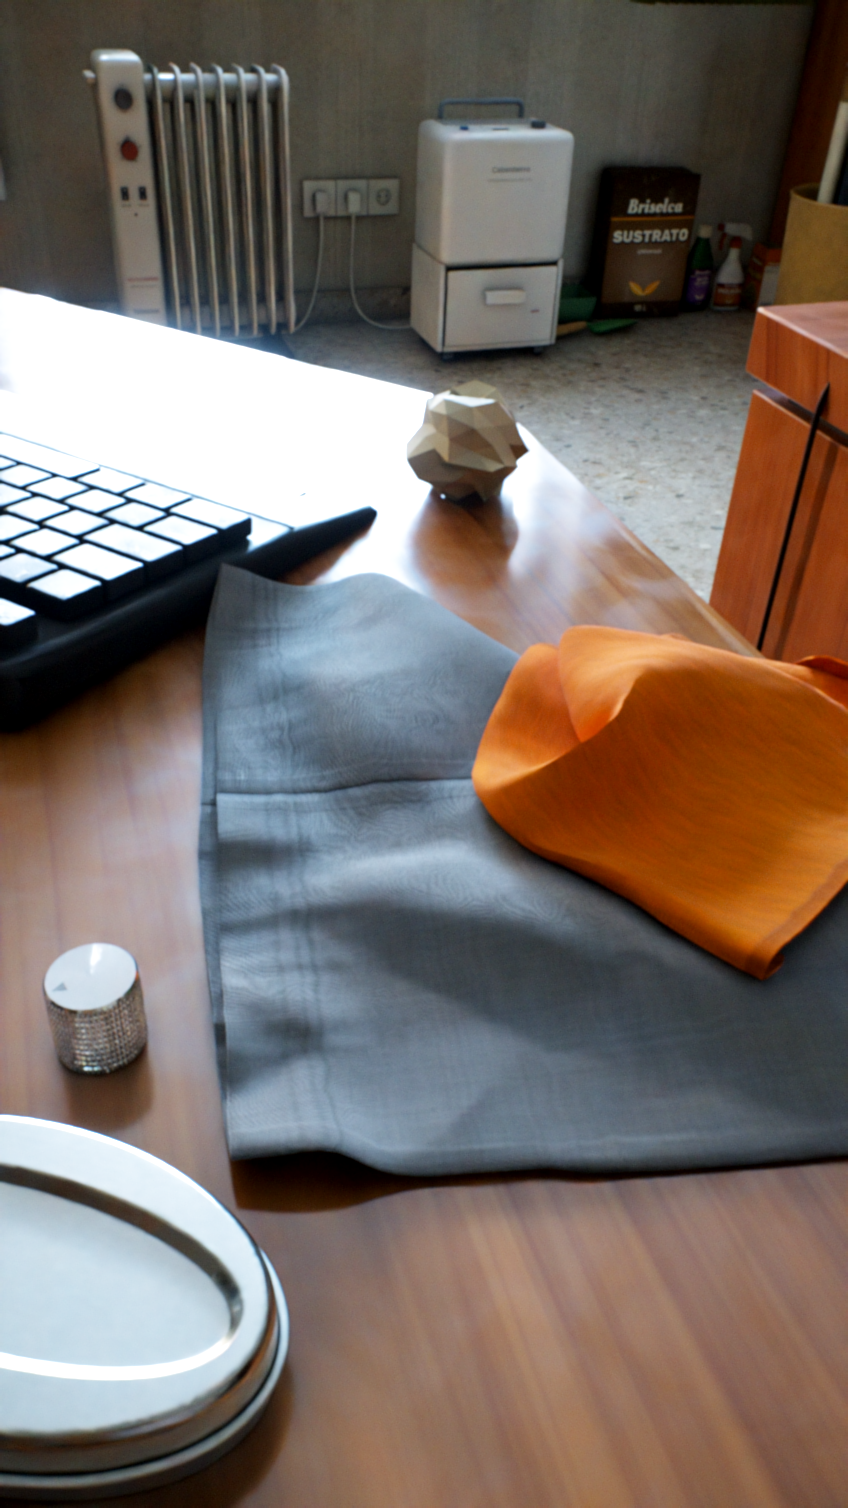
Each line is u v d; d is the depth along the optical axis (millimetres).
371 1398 202
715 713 333
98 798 329
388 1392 202
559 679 368
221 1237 201
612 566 456
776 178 3278
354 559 453
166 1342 189
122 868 306
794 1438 199
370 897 289
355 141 2876
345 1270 220
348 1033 261
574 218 3158
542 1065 257
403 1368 206
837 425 600
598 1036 262
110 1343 189
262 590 416
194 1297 195
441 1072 254
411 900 287
